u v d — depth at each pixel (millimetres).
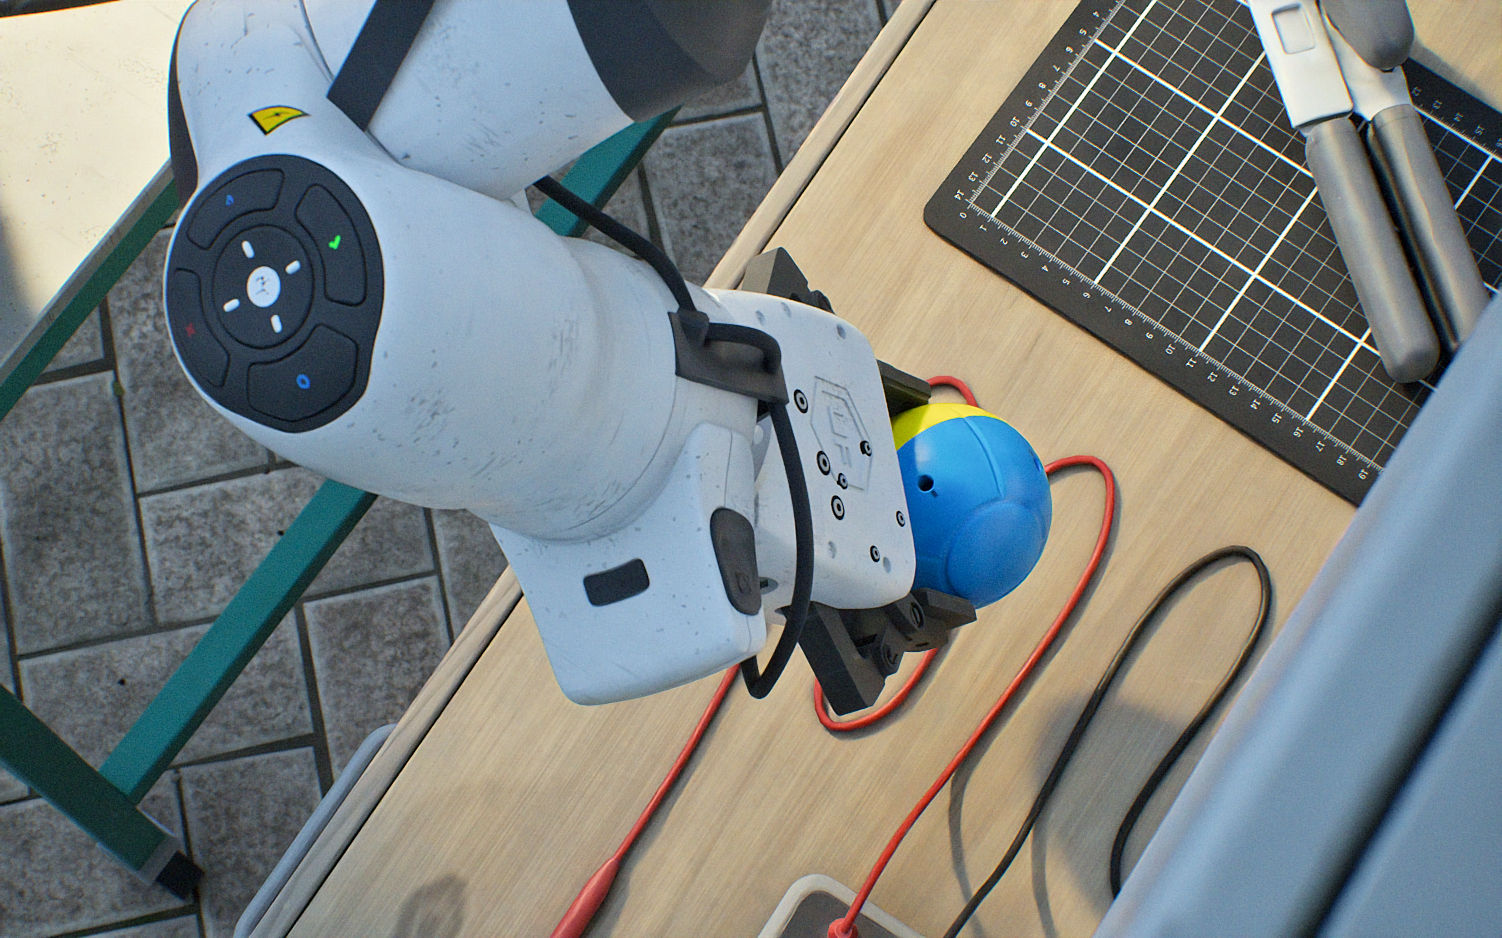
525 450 775
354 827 1094
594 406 792
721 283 1160
